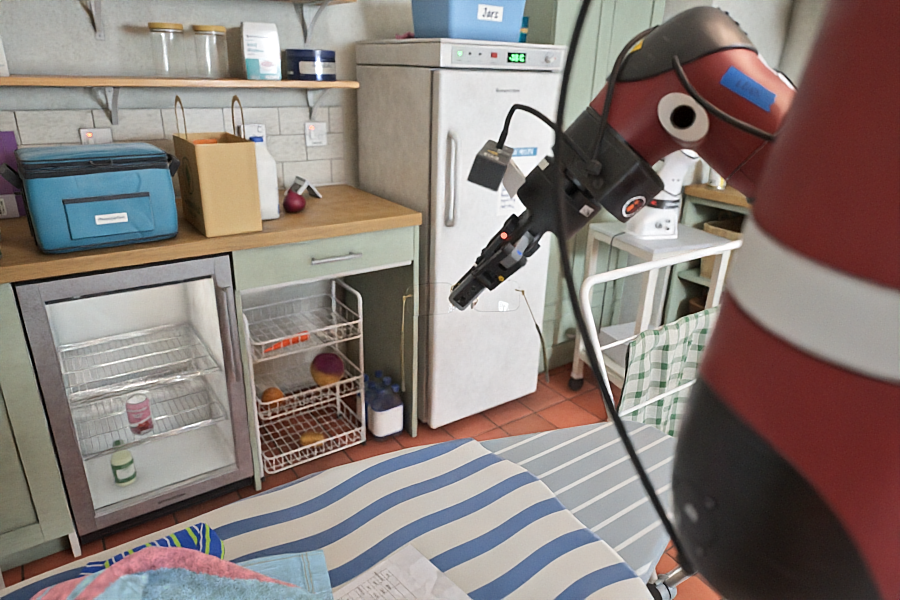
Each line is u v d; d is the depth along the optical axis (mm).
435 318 2135
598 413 2530
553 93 2111
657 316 2886
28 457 1543
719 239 2267
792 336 219
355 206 2047
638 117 505
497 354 2379
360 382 2169
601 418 2494
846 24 192
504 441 823
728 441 254
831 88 196
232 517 665
